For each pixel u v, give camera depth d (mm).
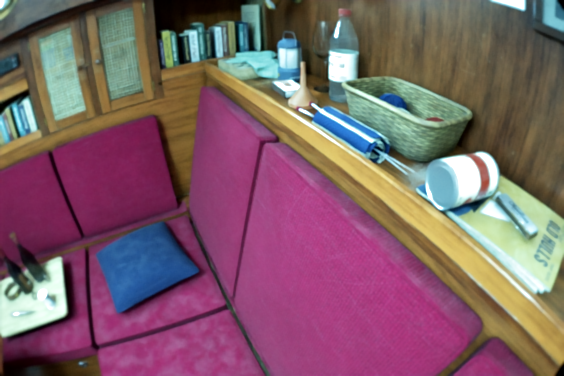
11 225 954
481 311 307
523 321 233
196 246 1203
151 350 796
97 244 1197
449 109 589
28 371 695
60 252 1128
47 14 657
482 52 466
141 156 1189
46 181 1004
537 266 287
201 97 1104
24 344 690
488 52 452
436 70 600
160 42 1074
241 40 1242
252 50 1384
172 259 1008
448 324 301
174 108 1236
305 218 556
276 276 651
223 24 1174
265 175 684
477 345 303
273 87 931
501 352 246
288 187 604
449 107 587
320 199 524
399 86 707
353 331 440
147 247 1030
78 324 834
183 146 1351
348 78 773
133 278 918
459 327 287
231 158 842
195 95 1252
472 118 553
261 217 710
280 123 711
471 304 323
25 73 793
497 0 370
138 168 1202
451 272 357
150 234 1093
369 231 444
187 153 1379
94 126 1085
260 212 715
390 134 573
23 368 675
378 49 747
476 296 317
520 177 471
